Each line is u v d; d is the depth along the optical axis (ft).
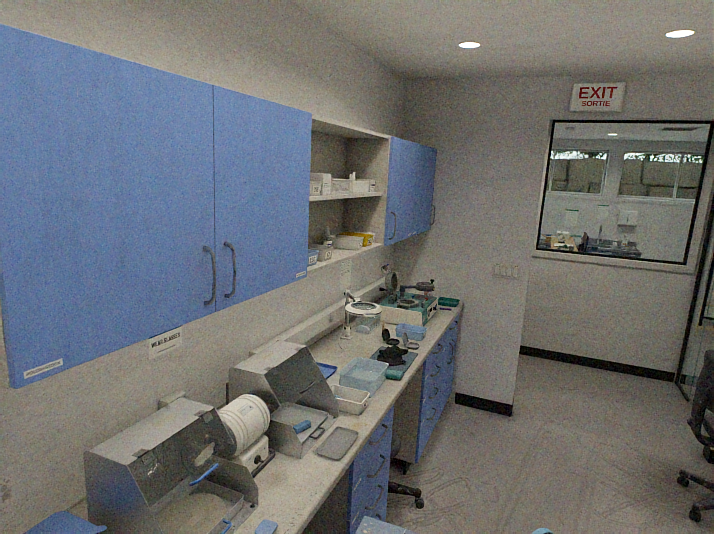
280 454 5.381
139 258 3.530
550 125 15.188
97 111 3.059
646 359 15.295
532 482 9.724
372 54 9.539
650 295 14.935
